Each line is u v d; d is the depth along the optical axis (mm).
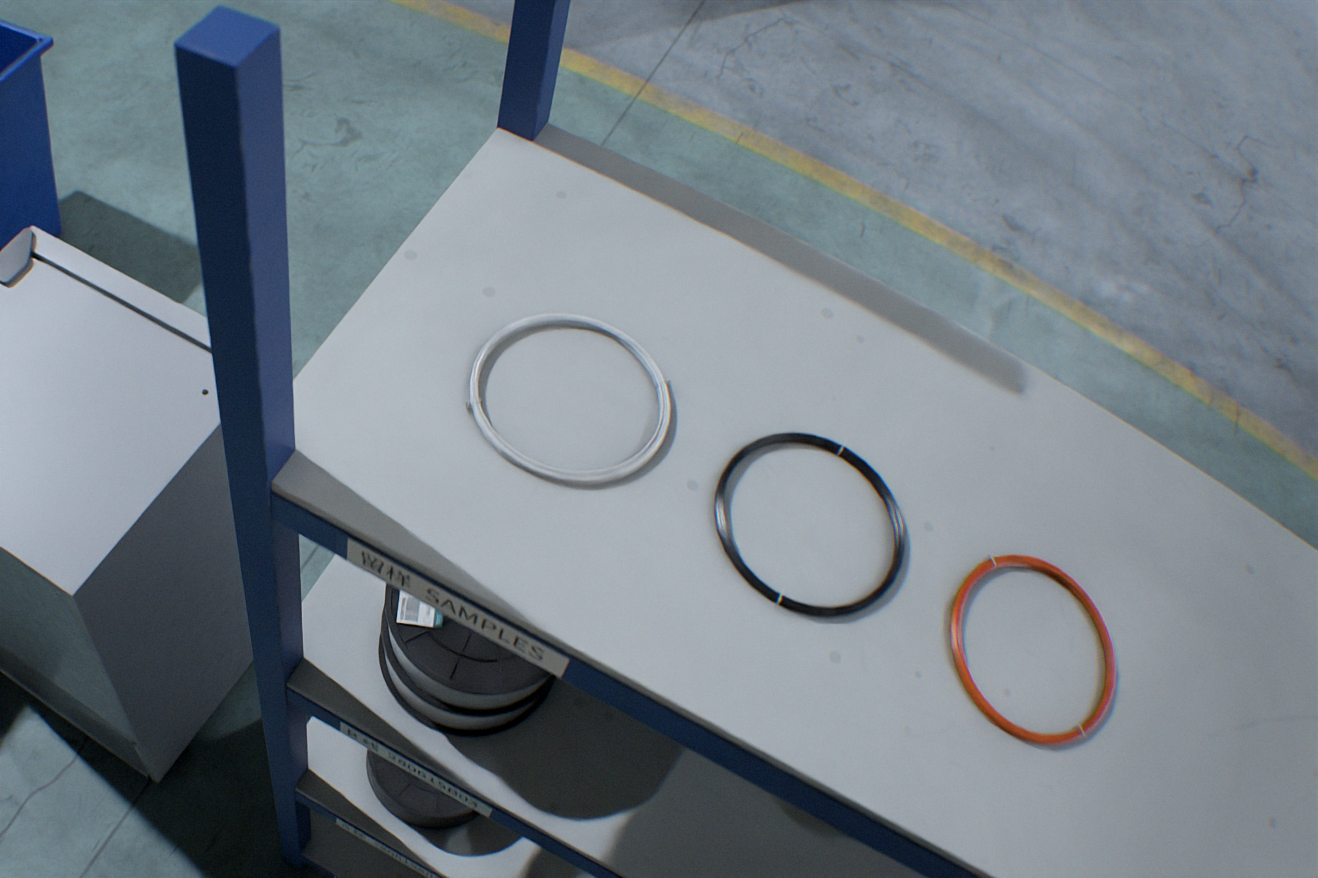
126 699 1788
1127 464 896
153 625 1730
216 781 2185
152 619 1714
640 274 990
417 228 1014
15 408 1578
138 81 3189
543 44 971
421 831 1582
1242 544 854
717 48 3309
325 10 3358
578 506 873
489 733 1215
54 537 1477
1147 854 718
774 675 803
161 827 2139
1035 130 3204
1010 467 893
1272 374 2726
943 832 738
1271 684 783
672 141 3076
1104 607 825
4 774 2186
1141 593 831
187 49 543
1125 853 720
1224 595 828
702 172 3016
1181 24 3675
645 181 1050
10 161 2507
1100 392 2667
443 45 3272
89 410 1575
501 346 948
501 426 909
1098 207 3035
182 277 2806
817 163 3055
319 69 3209
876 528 863
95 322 1652
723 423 912
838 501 876
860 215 2955
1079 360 2720
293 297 2773
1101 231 2981
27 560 1460
